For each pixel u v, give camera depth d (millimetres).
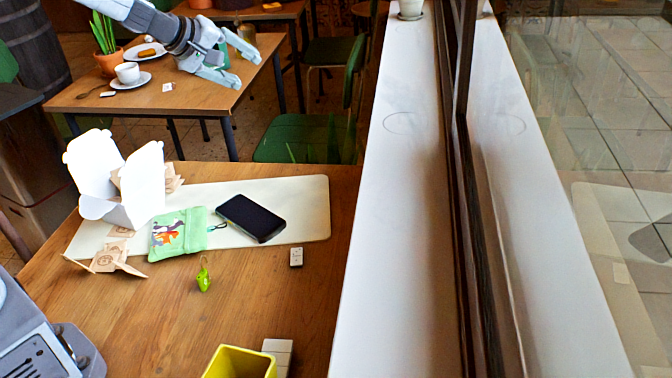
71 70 3911
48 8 4616
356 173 1165
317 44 2718
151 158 989
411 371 541
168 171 1219
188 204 1103
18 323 580
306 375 739
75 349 746
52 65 2827
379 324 595
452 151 856
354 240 721
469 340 542
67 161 974
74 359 670
